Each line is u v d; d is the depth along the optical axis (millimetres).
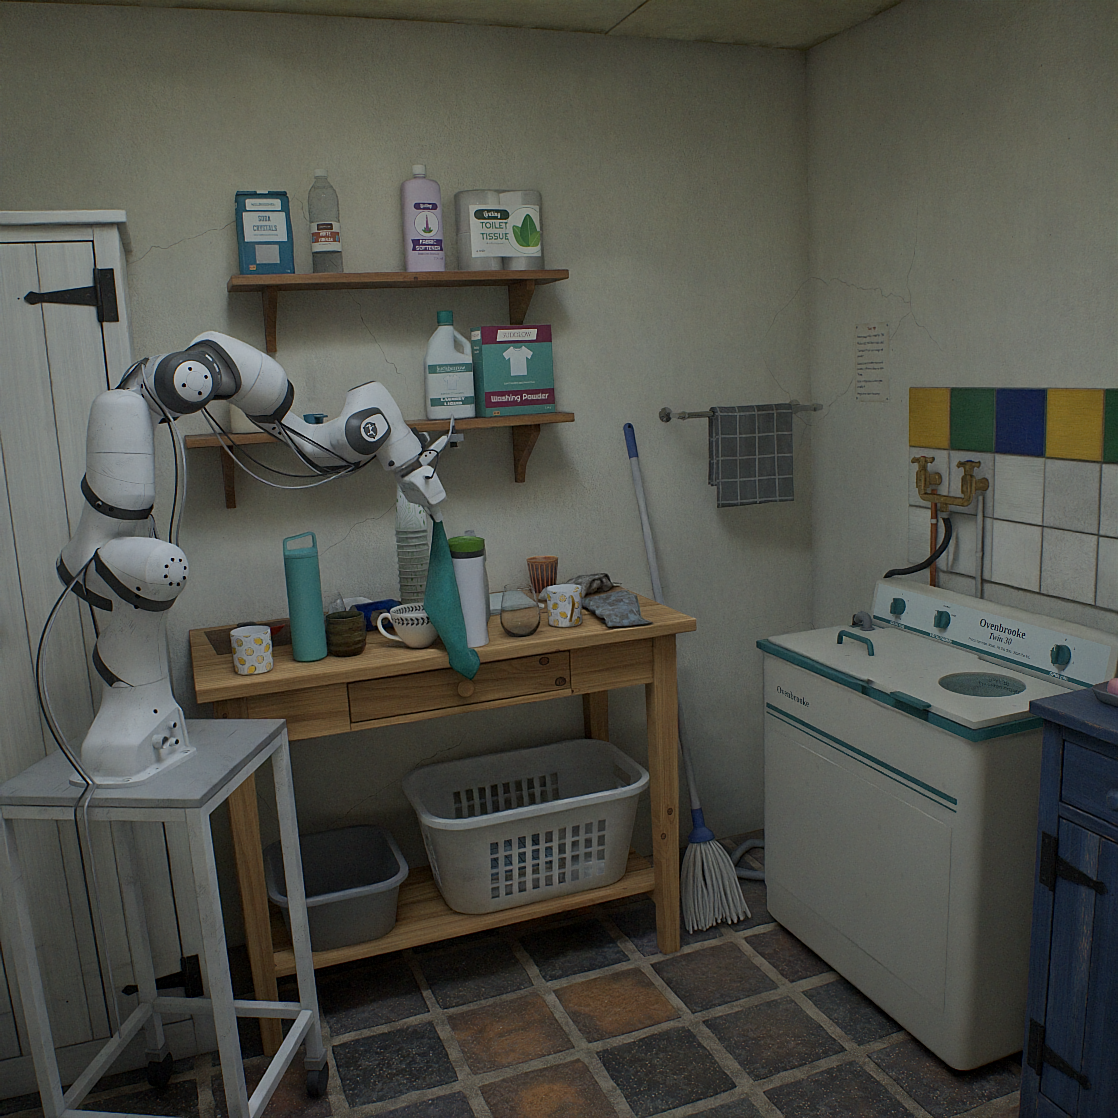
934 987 2040
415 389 2627
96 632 1766
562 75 2637
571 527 2840
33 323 1904
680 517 2956
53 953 2090
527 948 2617
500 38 2566
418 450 2133
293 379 2516
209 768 1727
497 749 2862
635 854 2734
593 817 2492
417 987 2466
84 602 2012
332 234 2387
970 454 2447
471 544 2186
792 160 2911
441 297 2615
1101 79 1990
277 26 2376
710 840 2697
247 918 2155
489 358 2558
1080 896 1729
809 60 2862
